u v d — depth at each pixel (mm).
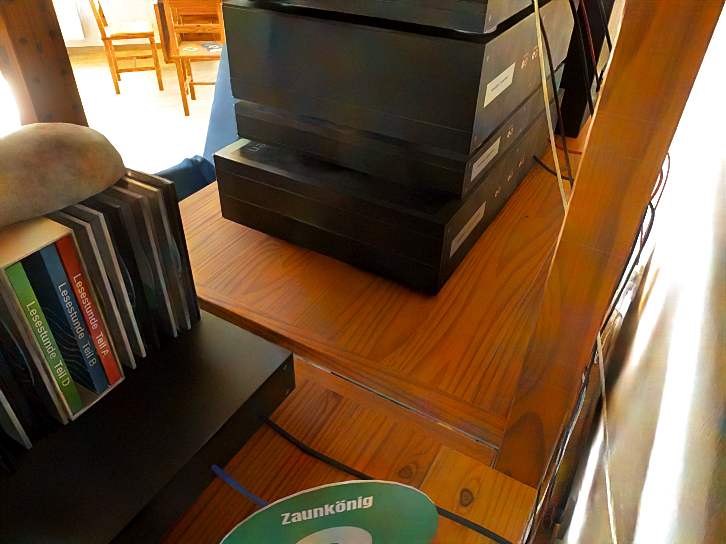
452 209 511
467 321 518
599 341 343
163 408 375
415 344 493
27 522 310
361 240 551
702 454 420
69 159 341
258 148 611
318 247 589
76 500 321
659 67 216
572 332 301
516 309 533
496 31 460
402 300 542
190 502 360
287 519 258
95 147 358
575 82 818
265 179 577
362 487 257
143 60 5292
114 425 364
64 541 302
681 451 489
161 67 5127
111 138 3839
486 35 449
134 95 4526
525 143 670
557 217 671
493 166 584
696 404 497
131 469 338
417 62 463
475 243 612
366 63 488
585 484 1270
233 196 618
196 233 632
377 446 407
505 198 672
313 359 496
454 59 446
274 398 417
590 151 246
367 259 560
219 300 538
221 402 380
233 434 381
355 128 549
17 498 322
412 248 522
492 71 464
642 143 233
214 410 375
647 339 1094
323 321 516
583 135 873
